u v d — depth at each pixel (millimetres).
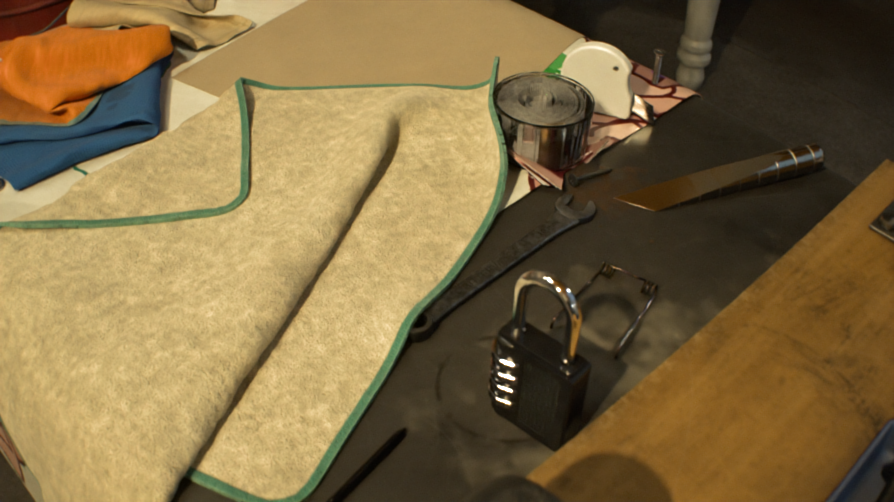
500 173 518
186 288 456
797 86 1928
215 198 512
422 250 485
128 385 396
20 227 482
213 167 533
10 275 458
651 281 476
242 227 497
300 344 435
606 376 427
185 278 464
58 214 492
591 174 538
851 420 362
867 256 440
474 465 389
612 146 567
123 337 422
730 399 371
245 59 637
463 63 635
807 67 1997
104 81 581
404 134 560
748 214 520
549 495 240
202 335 419
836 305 413
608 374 428
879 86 1955
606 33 2064
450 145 555
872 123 1832
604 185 536
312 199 507
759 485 338
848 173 1688
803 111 1850
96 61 597
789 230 510
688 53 1812
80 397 396
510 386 391
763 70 1972
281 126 570
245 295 438
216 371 403
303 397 411
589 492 337
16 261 466
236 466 382
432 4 698
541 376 374
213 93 603
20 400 426
